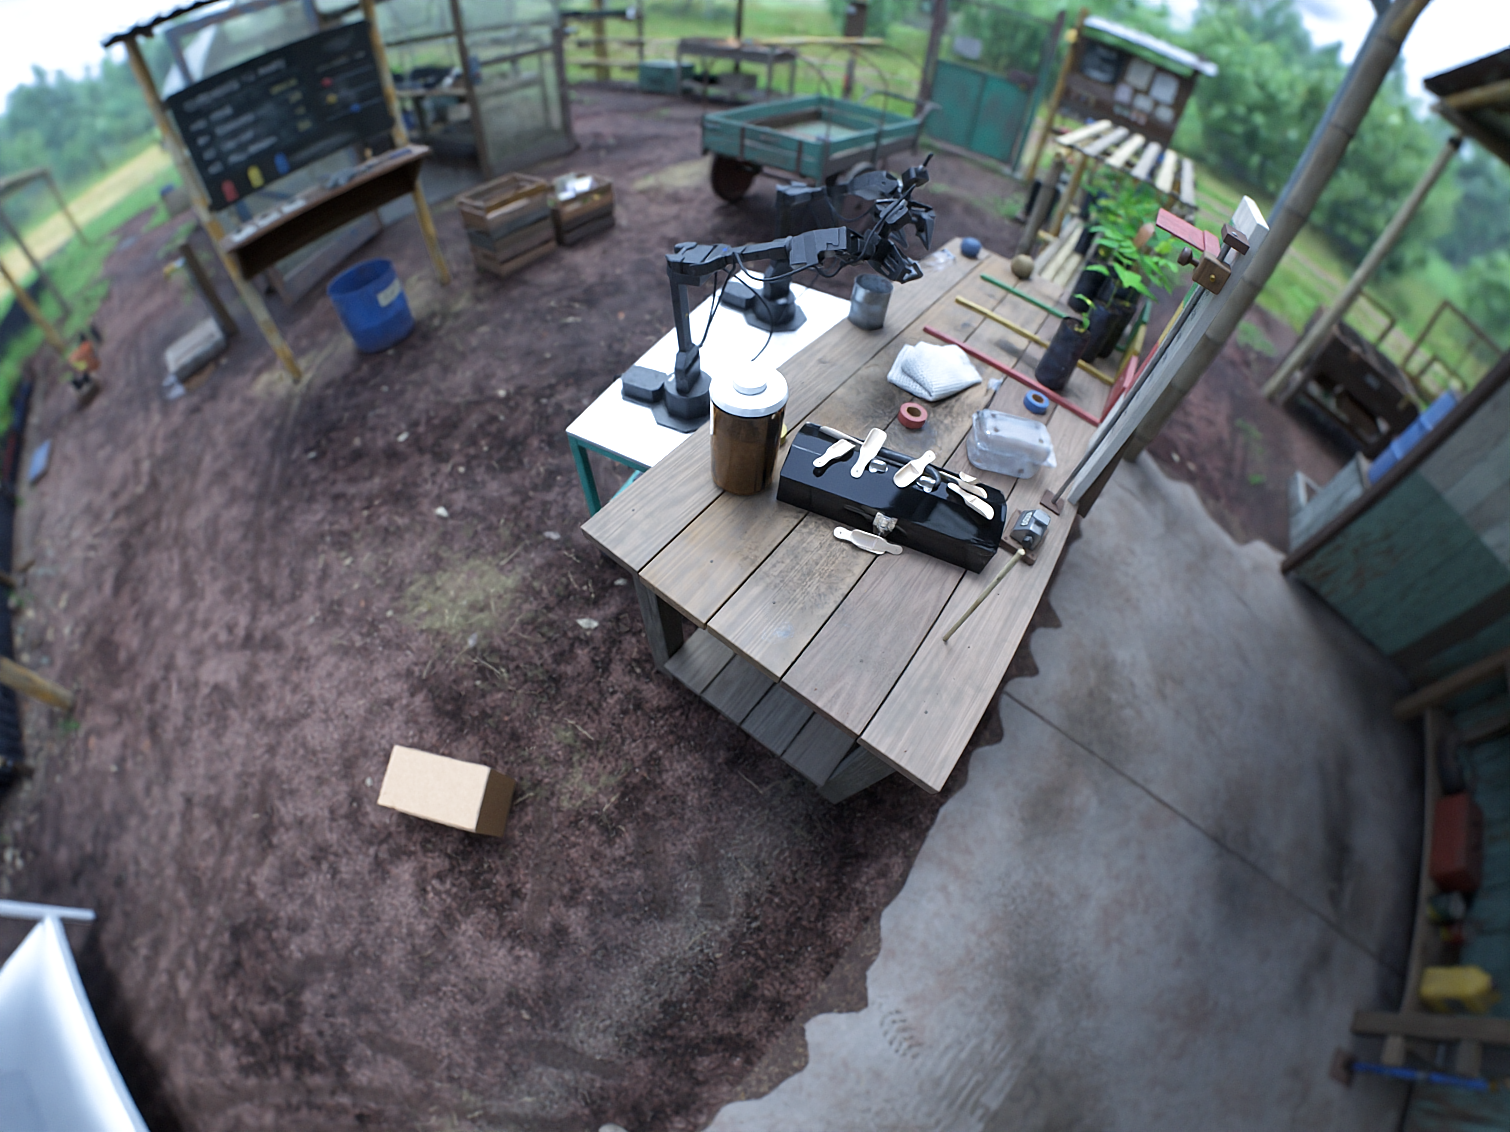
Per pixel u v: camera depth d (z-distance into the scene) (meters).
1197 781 1.453
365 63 1.614
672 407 1.341
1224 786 1.435
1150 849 1.339
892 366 1.251
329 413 2.236
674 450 1.063
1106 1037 1.028
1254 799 1.398
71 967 0.679
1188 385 1.833
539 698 1.570
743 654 0.852
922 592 0.912
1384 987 0.879
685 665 1.450
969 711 0.798
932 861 1.355
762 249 0.956
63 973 0.642
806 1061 1.058
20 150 11.186
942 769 0.748
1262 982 1.029
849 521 0.972
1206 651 1.732
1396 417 2.119
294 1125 0.754
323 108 1.618
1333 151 0.859
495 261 2.800
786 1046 1.081
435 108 4.378
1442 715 1.316
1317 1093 0.734
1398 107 4.347
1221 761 1.487
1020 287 1.563
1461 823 0.915
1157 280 1.140
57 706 1.222
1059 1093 0.948
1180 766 1.486
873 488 0.922
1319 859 1.235
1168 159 1.948
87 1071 0.509
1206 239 0.621
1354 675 1.661
